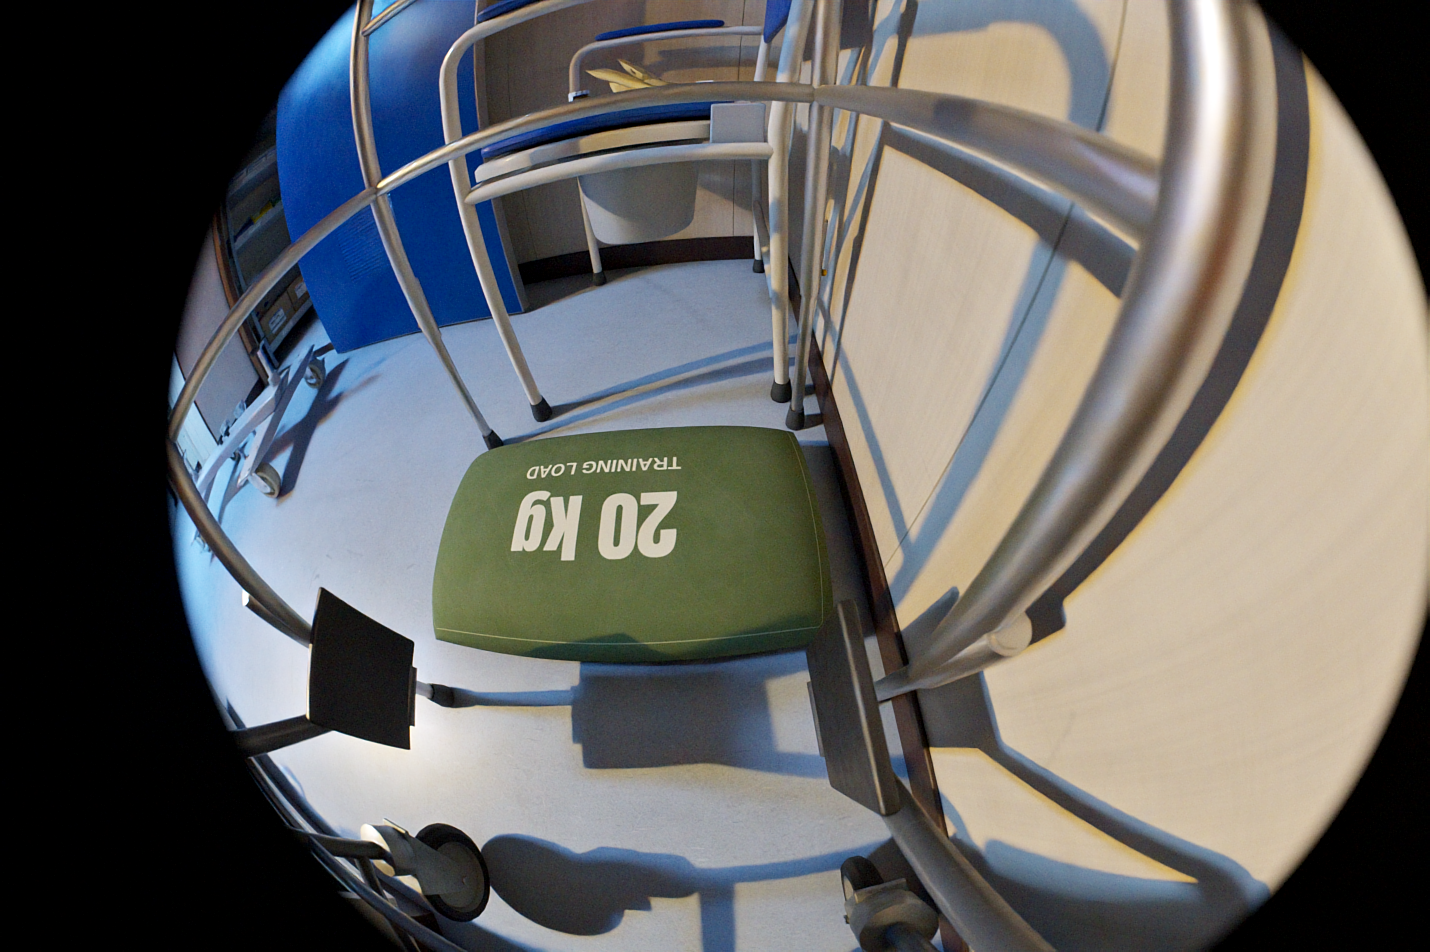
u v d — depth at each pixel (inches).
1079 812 4.88
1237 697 2.48
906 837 4.93
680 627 14.38
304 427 20.51
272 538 11.84
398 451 21.43
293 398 22.80
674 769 13.46
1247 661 2.52
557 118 8.93
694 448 19.14
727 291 37.36
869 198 15.37
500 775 11.00
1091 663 5.84
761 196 33.86
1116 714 4.89
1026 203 6.68
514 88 19.59
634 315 33.77
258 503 12.45
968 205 8.77
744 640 15.03
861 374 19.19
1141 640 4.73
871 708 7.16
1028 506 4.15
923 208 11.10
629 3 16.48
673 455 18.69
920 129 5.13
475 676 13.88
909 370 13.88
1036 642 7.62
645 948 6.50
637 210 21.18
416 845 3.84
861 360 18.99
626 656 14.27
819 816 12.71
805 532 17.84
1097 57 3.14
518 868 7.77
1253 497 2.90
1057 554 3.88
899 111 5.28
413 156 16.10
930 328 12.00
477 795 9.75
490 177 13.27
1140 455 2.73
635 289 36.90
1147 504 4.91
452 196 21.30
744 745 14.64
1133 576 5.13
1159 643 4.33
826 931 8.51
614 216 21.18
